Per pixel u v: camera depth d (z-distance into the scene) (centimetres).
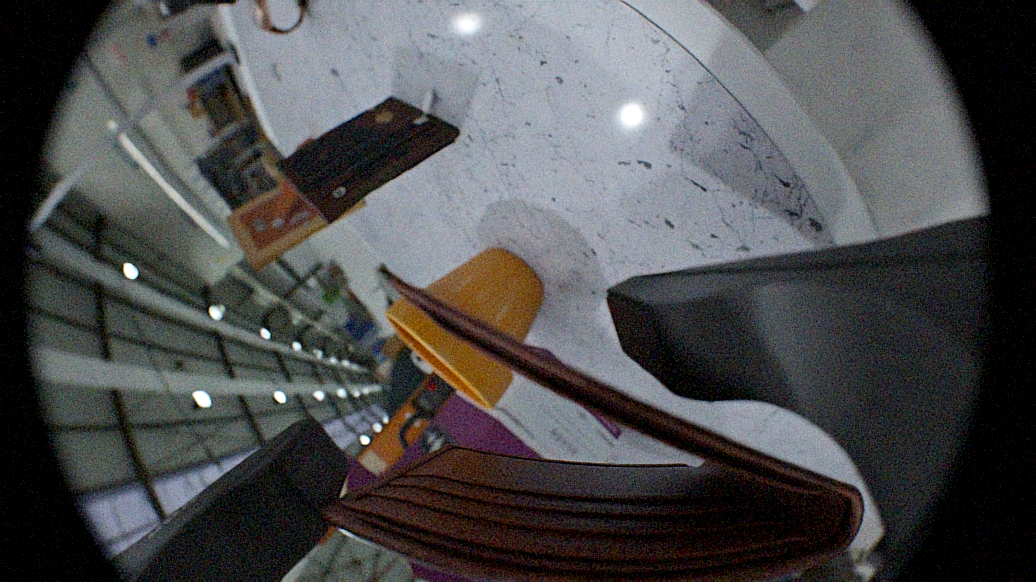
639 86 11.6
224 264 684.7
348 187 17.3
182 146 365.5
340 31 20.1
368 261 542.9
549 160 18.6
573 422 42.1
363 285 910.5
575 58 12.4
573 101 14.4
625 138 14.1
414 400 133.3
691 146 12.0
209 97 356.1
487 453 10.8
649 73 10.8
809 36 33.3
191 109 306.7
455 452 10.3
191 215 451.1
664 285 5.1
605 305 25.9
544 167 19.3
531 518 5.2
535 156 19.1
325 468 5.4
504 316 25.6
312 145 18.9
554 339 38.1
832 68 34.0
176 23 148.6
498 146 20.5
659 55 9.9
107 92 155.2
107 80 143.8
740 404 21.9
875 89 28.4
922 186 29.0
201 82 286.1
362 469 38.0
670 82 10.5
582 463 10.1
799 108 7.5
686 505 5.4
